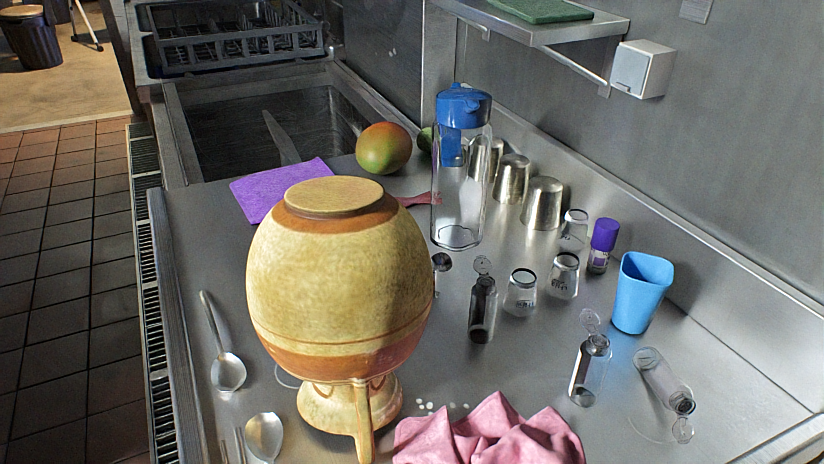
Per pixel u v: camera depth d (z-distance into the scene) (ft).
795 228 2.033
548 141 3.161
